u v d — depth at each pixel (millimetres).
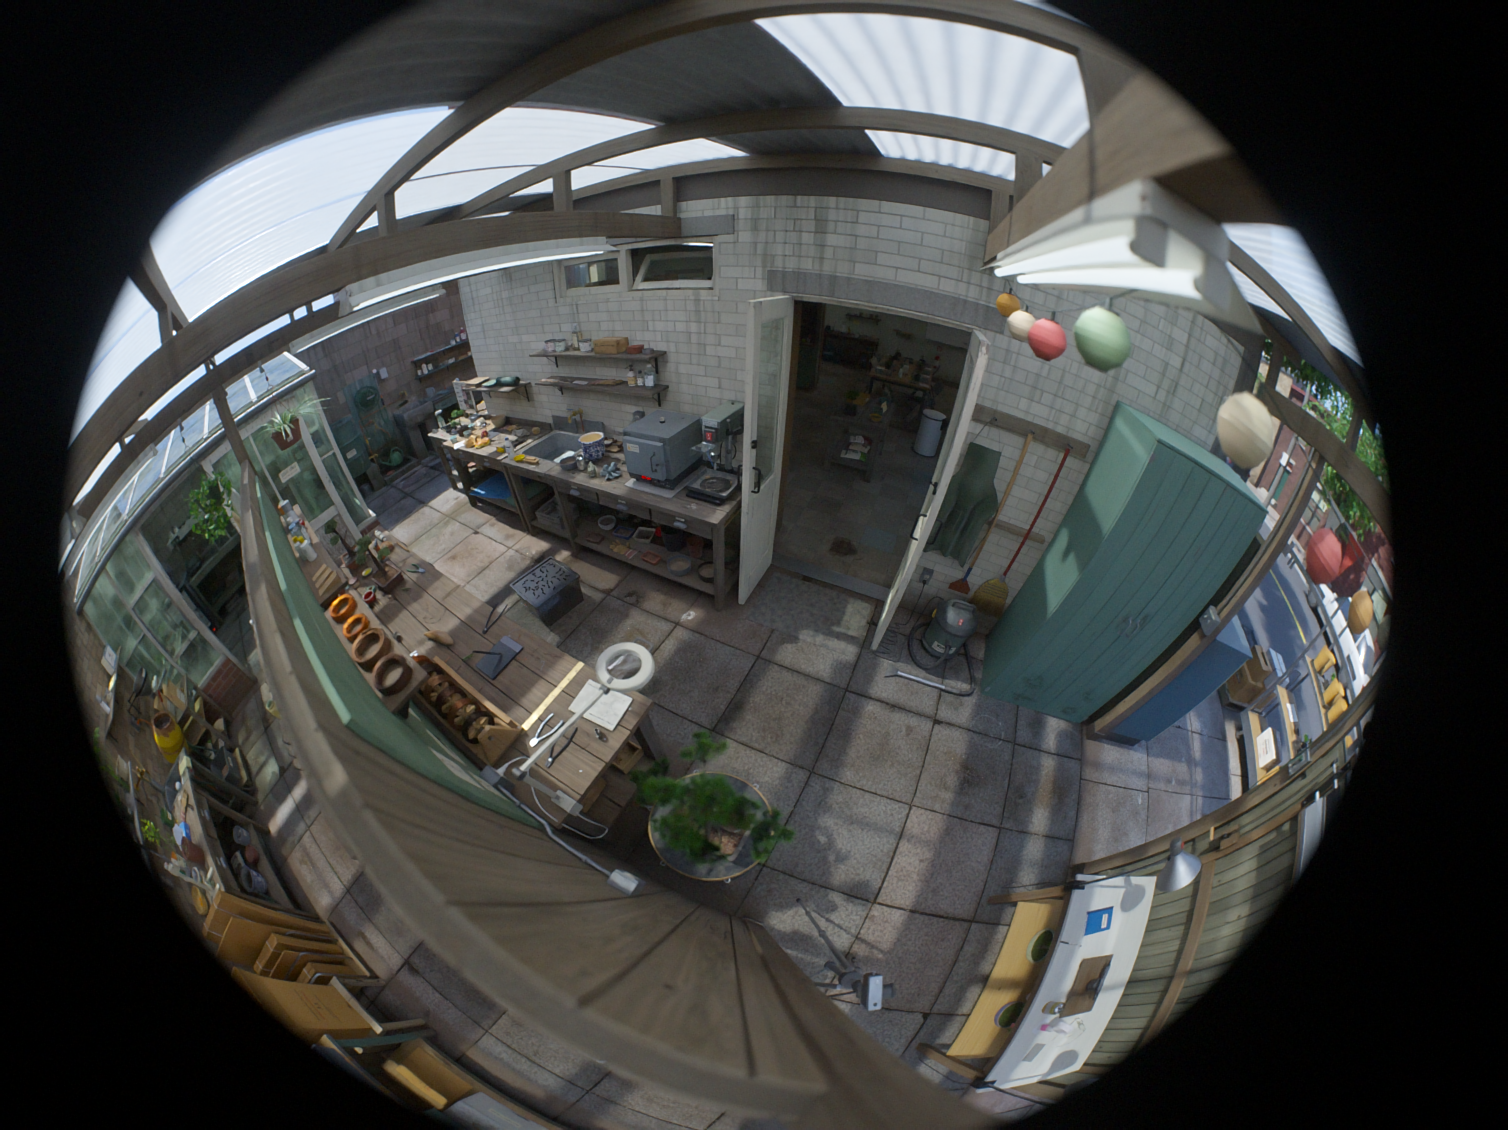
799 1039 173
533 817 961
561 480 2701
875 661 2535
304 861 1002
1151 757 1595
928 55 205
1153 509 1084
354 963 574
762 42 274
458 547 3419
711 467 2755
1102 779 1614
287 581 631
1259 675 1256
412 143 380
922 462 4679
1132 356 1118
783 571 3195
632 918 522
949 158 893
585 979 192
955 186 1068
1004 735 2024
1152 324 941
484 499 3680
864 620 2799
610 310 2372
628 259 2092
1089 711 1865
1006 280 1280
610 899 608
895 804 1792
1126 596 1363
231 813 728
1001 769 1853
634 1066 97
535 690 1451
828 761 2025
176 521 1586
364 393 3955
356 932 796
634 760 1767
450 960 146
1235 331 570
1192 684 1212
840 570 3200
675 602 2946
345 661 690
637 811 1802
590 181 1591
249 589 447
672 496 2468
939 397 6889
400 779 421
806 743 2118
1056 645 1754
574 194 1737
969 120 455
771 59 345
